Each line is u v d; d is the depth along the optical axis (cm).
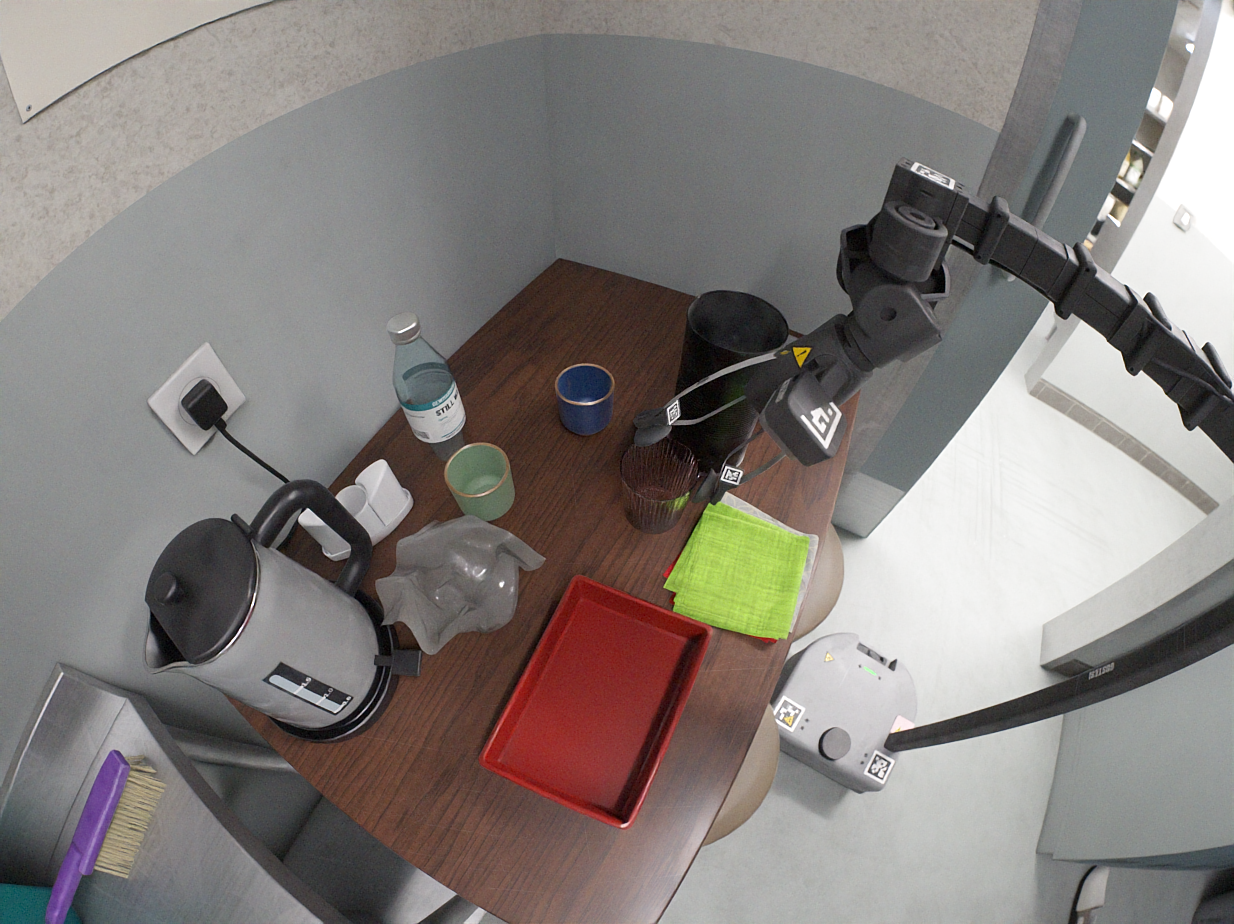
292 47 27.2
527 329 74.1
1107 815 56.0
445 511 55.5
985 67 31.6
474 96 51.0
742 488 57.5
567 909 31.8
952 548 130.5
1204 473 122.2
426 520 54.8
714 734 41.6
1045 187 46.2
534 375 68.1
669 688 43.8
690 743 41.2
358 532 41.9
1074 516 135.3
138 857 22.8
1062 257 22.0
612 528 54.5
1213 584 49.7
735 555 51.1
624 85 56.7
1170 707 53.9
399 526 54.3
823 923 73.7
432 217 56.7
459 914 42.4
